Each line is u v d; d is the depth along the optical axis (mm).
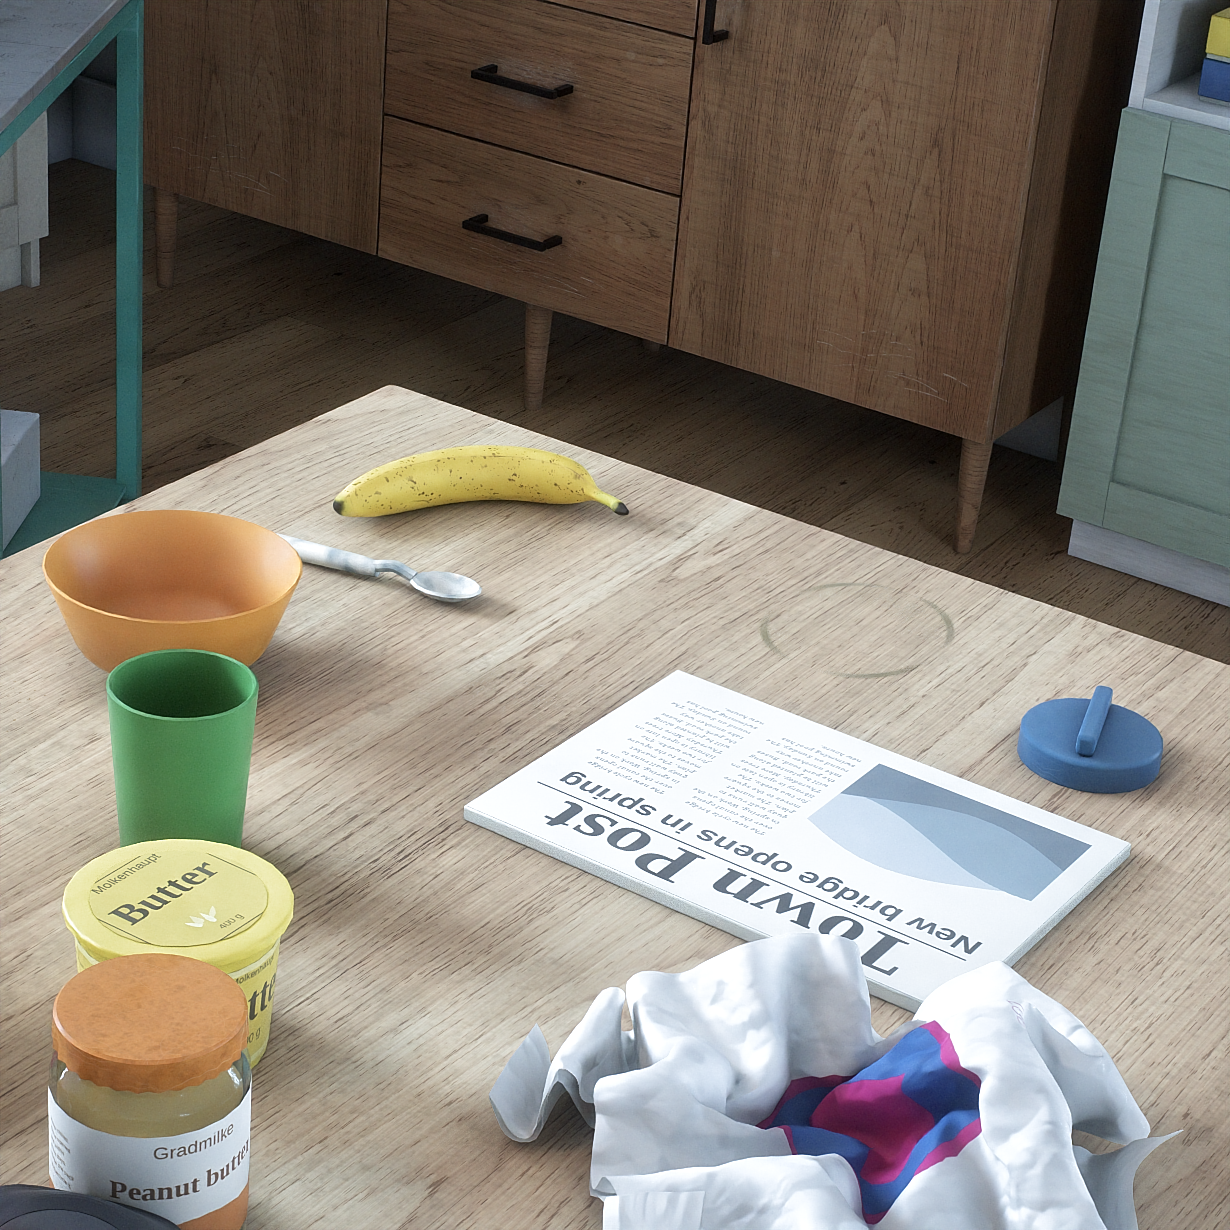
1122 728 1548
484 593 1674
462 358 4022
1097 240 3545
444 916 1361
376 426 1884
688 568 1727
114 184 4576
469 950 1336
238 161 3949
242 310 4122
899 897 1392
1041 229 3379
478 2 3633
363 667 1580
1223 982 1363
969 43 3271
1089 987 1350
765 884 1393
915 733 1562
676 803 1457
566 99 3608
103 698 1525
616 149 3592
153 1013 1086
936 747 1549
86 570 1573
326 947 1329
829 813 1460
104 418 3734
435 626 1631
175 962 1118
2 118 2487
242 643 1513
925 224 3384
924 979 1329
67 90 4618
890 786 1490
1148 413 3391
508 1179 1186
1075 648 1671
